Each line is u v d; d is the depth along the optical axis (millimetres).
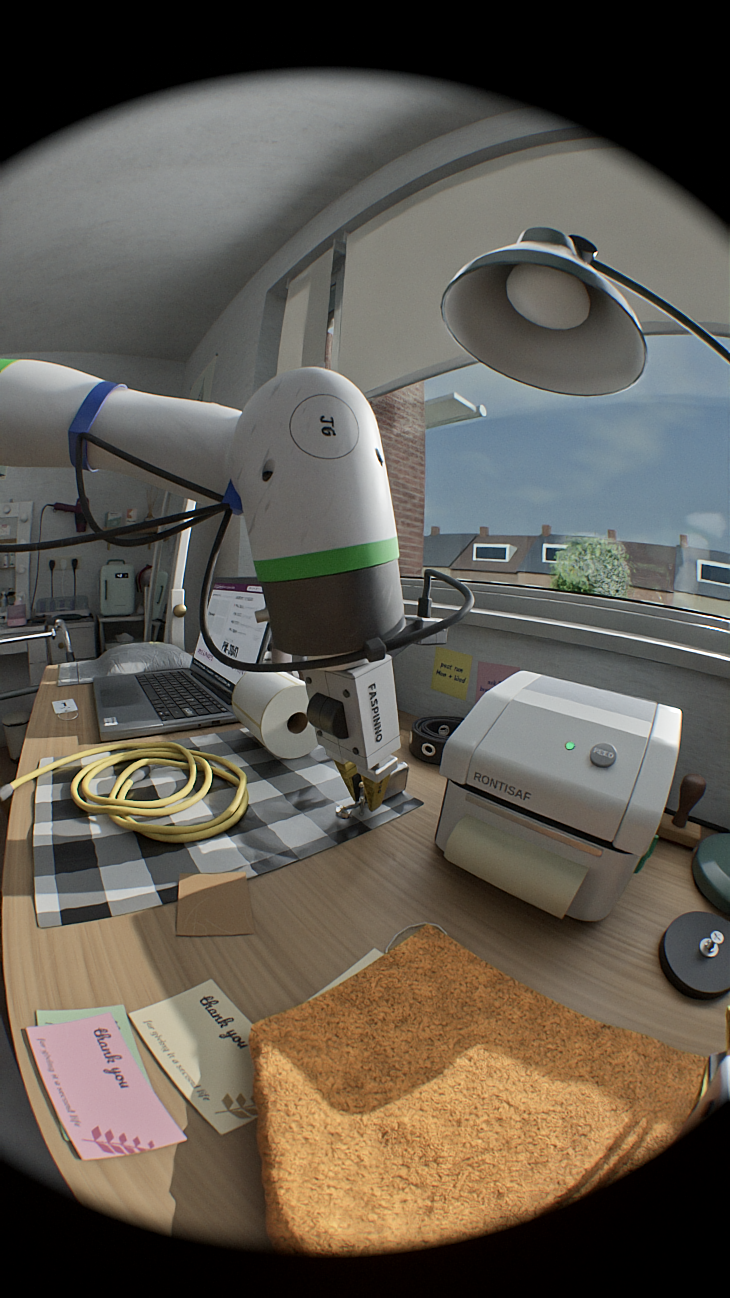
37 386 213
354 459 207
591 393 161
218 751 456
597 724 222
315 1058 104
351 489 211
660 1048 54
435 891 238
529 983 143
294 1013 133
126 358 1645
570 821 192
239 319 1203
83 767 369
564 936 173
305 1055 105
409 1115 70
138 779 355
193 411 282
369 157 353
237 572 1260
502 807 233
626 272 200
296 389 184
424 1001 142
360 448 207
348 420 198
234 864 260
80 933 163
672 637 384
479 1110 65
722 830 216
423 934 192
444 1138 53
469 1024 122
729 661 244
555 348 162
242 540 1239
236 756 446
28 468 1518
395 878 255
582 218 182
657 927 148
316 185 517
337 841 300
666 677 332
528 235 95
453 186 324
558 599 544
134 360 1681
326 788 385
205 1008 134
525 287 115
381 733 292
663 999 89
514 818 224
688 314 162
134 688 636
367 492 217
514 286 120
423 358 579
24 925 149
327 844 295
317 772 416
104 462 290
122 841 262
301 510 211
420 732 466
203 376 1554
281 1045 109
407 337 595
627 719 216
